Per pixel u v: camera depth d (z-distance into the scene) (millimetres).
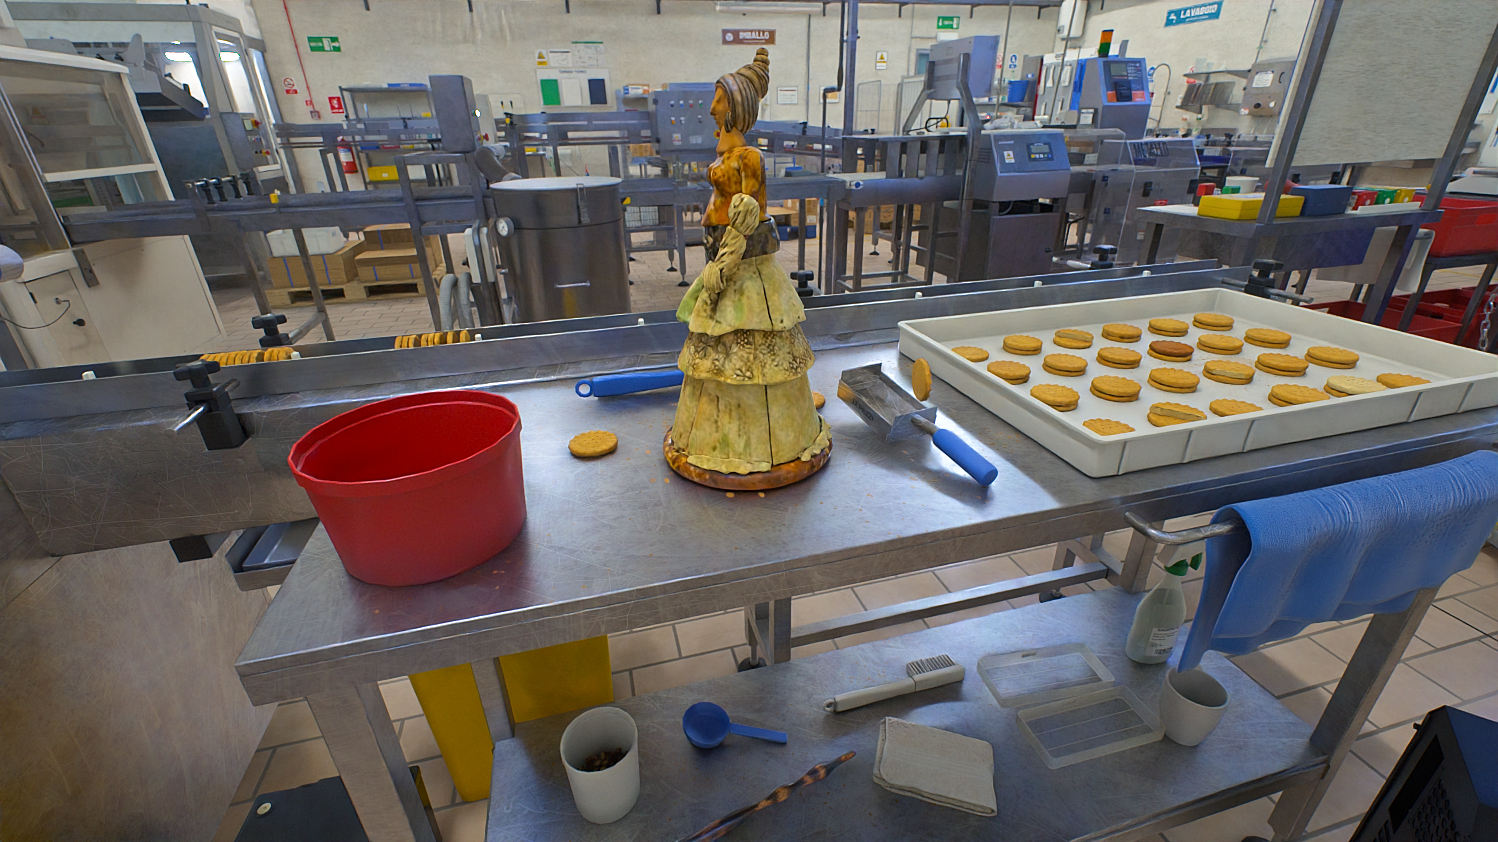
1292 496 594
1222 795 950
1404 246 2156
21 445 759
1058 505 572
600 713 964
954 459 623
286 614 466
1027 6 9789
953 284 1144
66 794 798
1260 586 589
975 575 1853
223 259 5266
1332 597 623
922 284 3846
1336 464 650
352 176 8453
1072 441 628
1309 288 4681
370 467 570
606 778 876
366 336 4145
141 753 926
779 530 547
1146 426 700
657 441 706
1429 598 859
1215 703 1005
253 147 5059
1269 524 567
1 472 765
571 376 901
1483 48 1907
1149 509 602
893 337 1018
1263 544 564
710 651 1611
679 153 4784
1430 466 632
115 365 858
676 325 965
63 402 798
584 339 937
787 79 9367
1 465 762
